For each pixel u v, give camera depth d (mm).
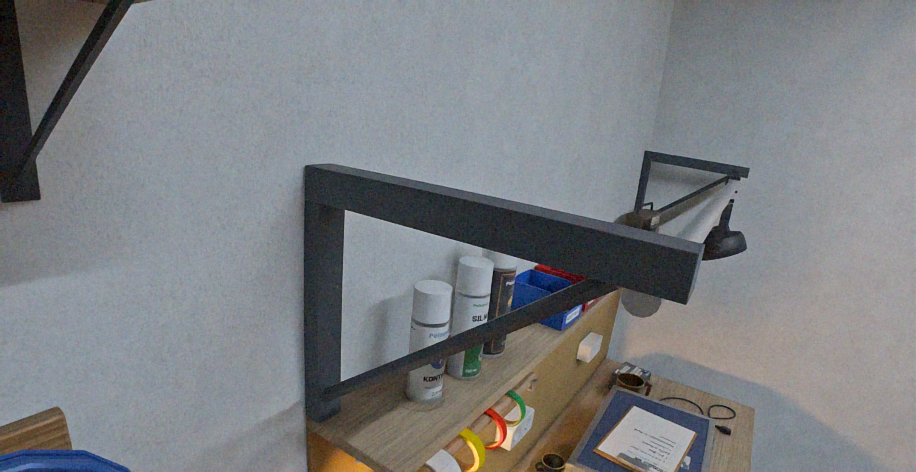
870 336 1660
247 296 517
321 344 591
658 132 1985
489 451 1235
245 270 507
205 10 399
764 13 1668
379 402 685
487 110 839
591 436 1380
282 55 478
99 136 355
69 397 378
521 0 845
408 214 466
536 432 1561
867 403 1699
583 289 391
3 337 329
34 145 266
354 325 682
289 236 548
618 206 1772
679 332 2088
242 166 474
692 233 596
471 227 428
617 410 1521
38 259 338
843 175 1625
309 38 500
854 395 1721
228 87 438
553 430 1669
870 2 1483
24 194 316
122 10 173
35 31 304
